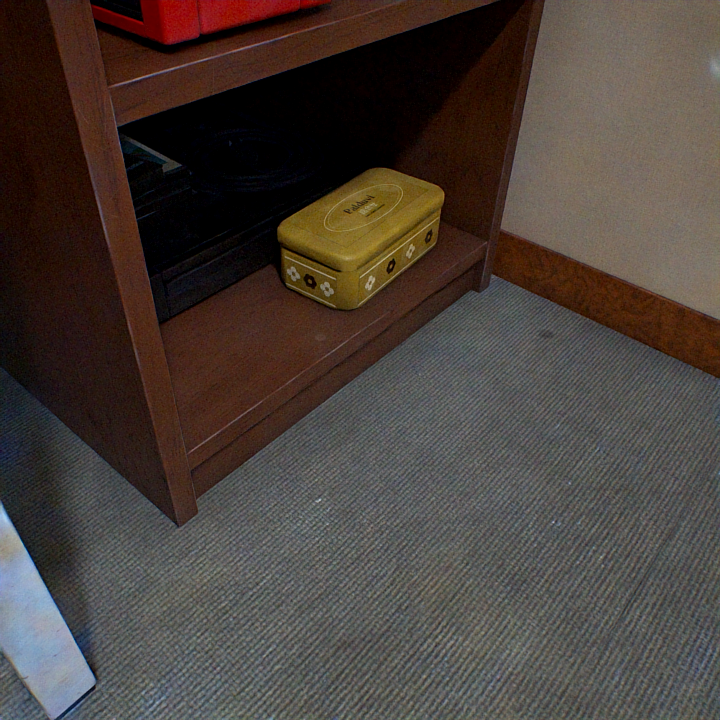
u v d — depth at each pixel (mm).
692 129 601
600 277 731
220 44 378
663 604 506
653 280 697
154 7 344
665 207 652
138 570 513
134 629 478
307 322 631
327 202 671
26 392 651
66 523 542
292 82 827
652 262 688
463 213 753
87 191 349
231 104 924
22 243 453
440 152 732
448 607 498
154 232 634
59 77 309
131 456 530
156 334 423
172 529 541
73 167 346
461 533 547
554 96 670
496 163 693
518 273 801
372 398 660
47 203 391
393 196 685
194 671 458
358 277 620
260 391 560
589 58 630
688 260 663
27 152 374
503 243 794
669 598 510
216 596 499
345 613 492
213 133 793
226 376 572
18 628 359
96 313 427
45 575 508
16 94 347
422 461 602
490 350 720
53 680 404
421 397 663
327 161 759
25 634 365
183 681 453
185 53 365
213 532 540
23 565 340
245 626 483
